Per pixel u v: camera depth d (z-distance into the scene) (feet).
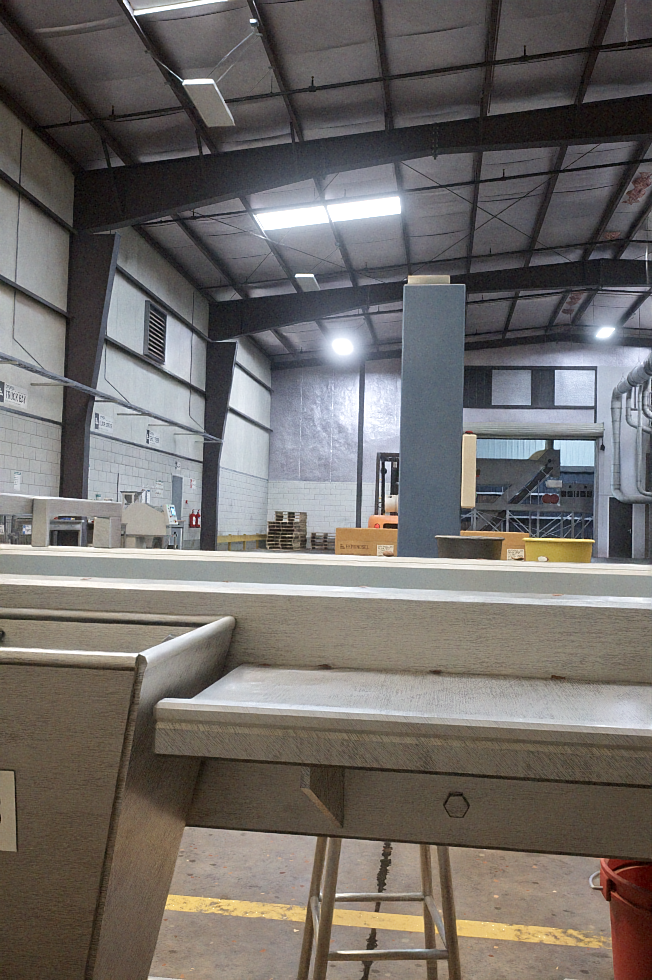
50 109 44.648
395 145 48.843
